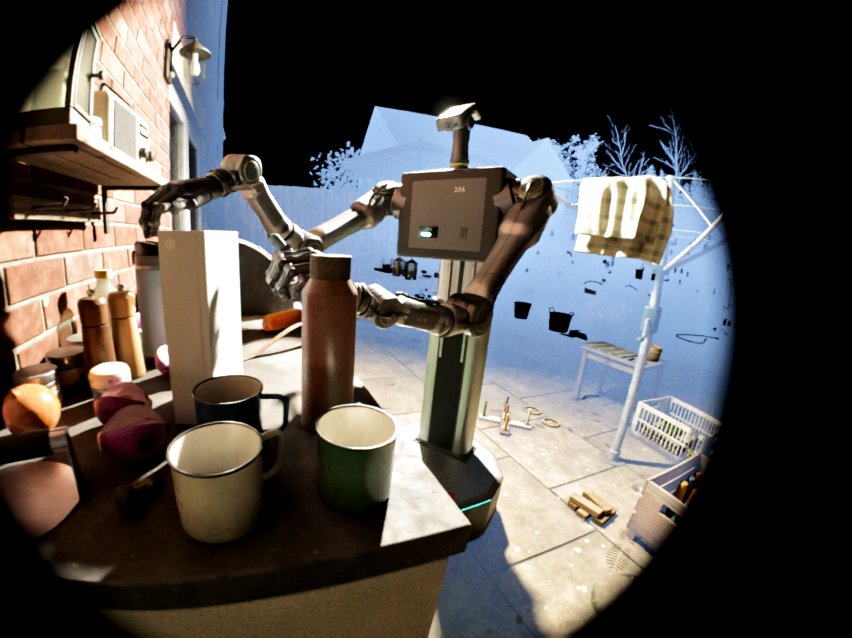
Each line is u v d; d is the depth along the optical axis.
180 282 0.427
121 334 0.587
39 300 0.599
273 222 0.901
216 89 3.977
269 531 0.306
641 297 3.544
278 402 0.558
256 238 4.603
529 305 5.255
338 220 1.128
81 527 0.281
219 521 0.280
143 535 0.286
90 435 0.429
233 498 0.280
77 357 0.551
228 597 0.263
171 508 0.323
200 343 0.447
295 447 0.440
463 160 1.085
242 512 0.290
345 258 0.426
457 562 1.188
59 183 0.656
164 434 0.396
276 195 4.548
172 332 0.442
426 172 1.111
